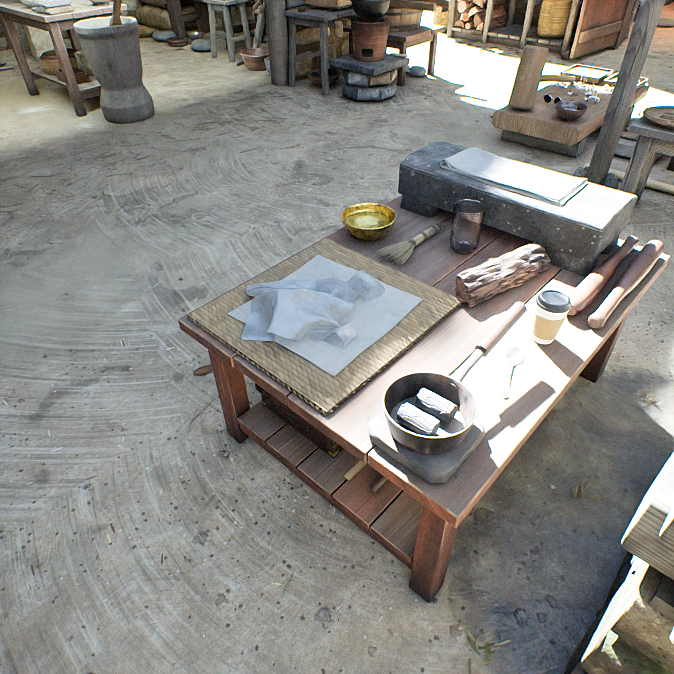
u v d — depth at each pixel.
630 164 2.210
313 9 3.739
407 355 1.061
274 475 1.342
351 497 1.165
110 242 2.261
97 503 1.290
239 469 1.358
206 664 1.016
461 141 3.085
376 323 1.123
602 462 1.354
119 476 1.349
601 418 1.465
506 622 1.064
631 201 1.255
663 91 3.751
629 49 2.221
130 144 3.149
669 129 2.061
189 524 1.242
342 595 1.110
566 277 1.262
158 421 1.487
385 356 1.046
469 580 1.129
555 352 1.060
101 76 3.264
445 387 0.908
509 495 1.285
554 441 1.408
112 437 1.446
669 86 3.841
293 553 1.183
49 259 2.164
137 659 1.025
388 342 1.078
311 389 0.980
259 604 1.100
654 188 2.535
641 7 2.129
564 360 1.042
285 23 3.805
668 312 1.821
